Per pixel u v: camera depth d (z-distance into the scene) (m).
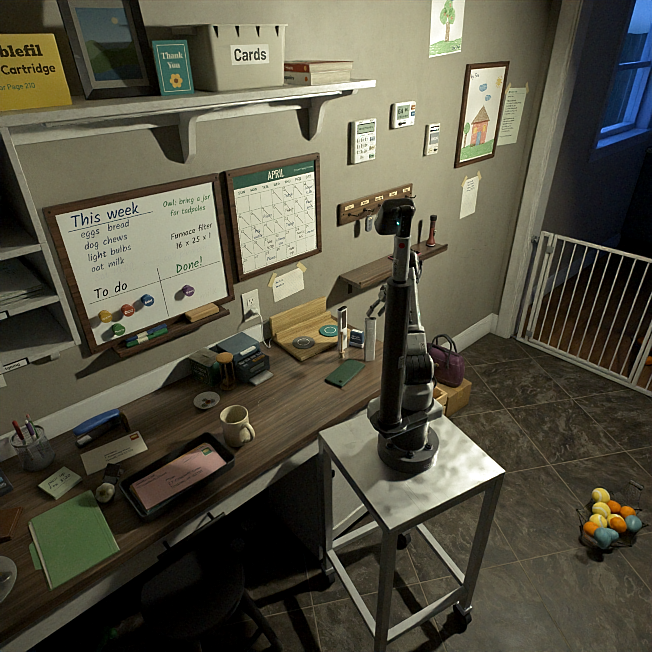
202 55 1.119
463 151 2.278
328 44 1.558
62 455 1.357
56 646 1.626
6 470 1.313
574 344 3.145
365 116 1.787
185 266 1.502
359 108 1.752
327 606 1.725
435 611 1.507
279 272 1.794
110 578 1.135
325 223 1.859
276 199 1.642
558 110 2.476
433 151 2.108
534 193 2.714
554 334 3.254
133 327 1.461
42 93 0.930
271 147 1.562
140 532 1.140
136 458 1.342
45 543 1.115
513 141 2.571
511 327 3.179
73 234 1.243
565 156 3.081
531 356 3.037
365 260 2.111
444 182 2.289
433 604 1.525
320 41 1.534
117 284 1.375
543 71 2.462
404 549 1.911
